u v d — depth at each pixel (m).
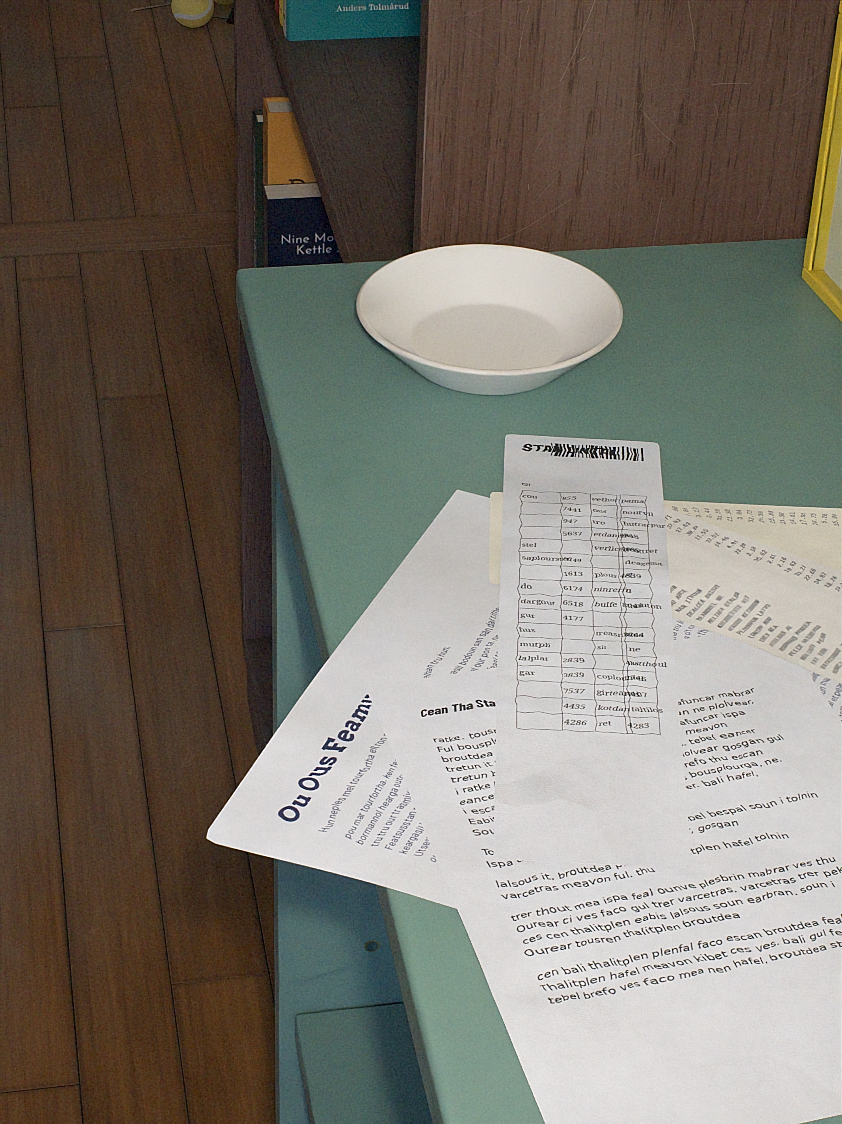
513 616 0.793
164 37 3.589
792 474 0.877
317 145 1.473
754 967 0.656
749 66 1.044
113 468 2.556
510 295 0.964
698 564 0.821
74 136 3.275
